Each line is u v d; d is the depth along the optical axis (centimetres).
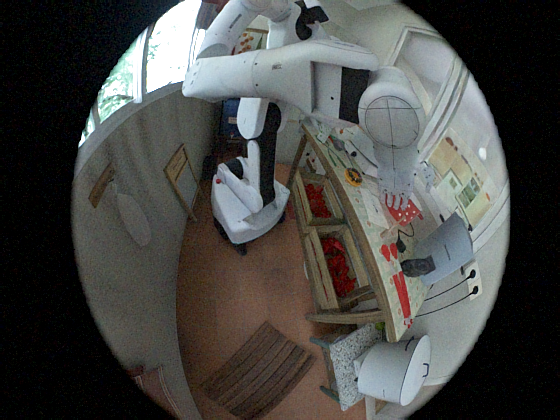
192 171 89.3
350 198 44.8
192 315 57.8
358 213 41.3
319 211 114.3
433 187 41.9
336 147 67.9
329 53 6.3
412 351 18.7
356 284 81.5
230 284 81.7
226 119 120.1
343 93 10.0
